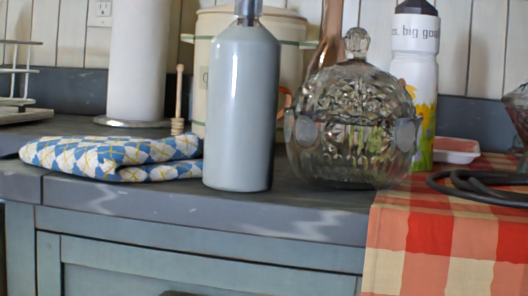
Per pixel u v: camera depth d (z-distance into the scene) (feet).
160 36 3.732
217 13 3.295
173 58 4.126
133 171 2.095
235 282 2.126
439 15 3.745
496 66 3.702
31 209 2.267
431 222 1.844
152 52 3.708
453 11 3.724
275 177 2.401
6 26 4.375
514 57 3.672
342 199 2.076
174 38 4.111
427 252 1.841
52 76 4.278
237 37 2.014
